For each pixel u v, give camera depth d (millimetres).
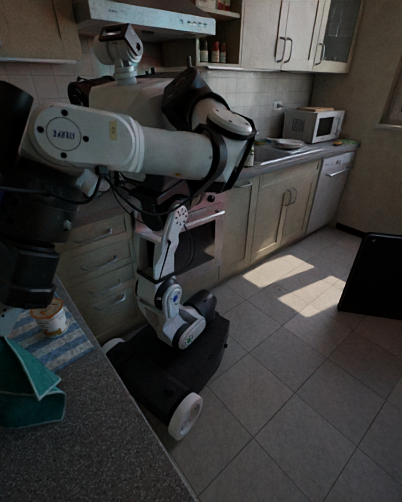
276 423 1290
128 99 681
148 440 426
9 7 925
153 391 1224
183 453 1182
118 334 1680
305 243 2723
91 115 293
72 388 496
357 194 2714
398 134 2285
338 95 2530
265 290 2112
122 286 1457
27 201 293
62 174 315
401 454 1184
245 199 1836
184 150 387
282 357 1601
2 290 300
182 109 651
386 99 2264
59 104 277
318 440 1229
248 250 2117
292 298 2037
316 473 1125
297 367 1545
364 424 1288
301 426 1279
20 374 366
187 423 1247
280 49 1777
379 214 2621
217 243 1788
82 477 385
